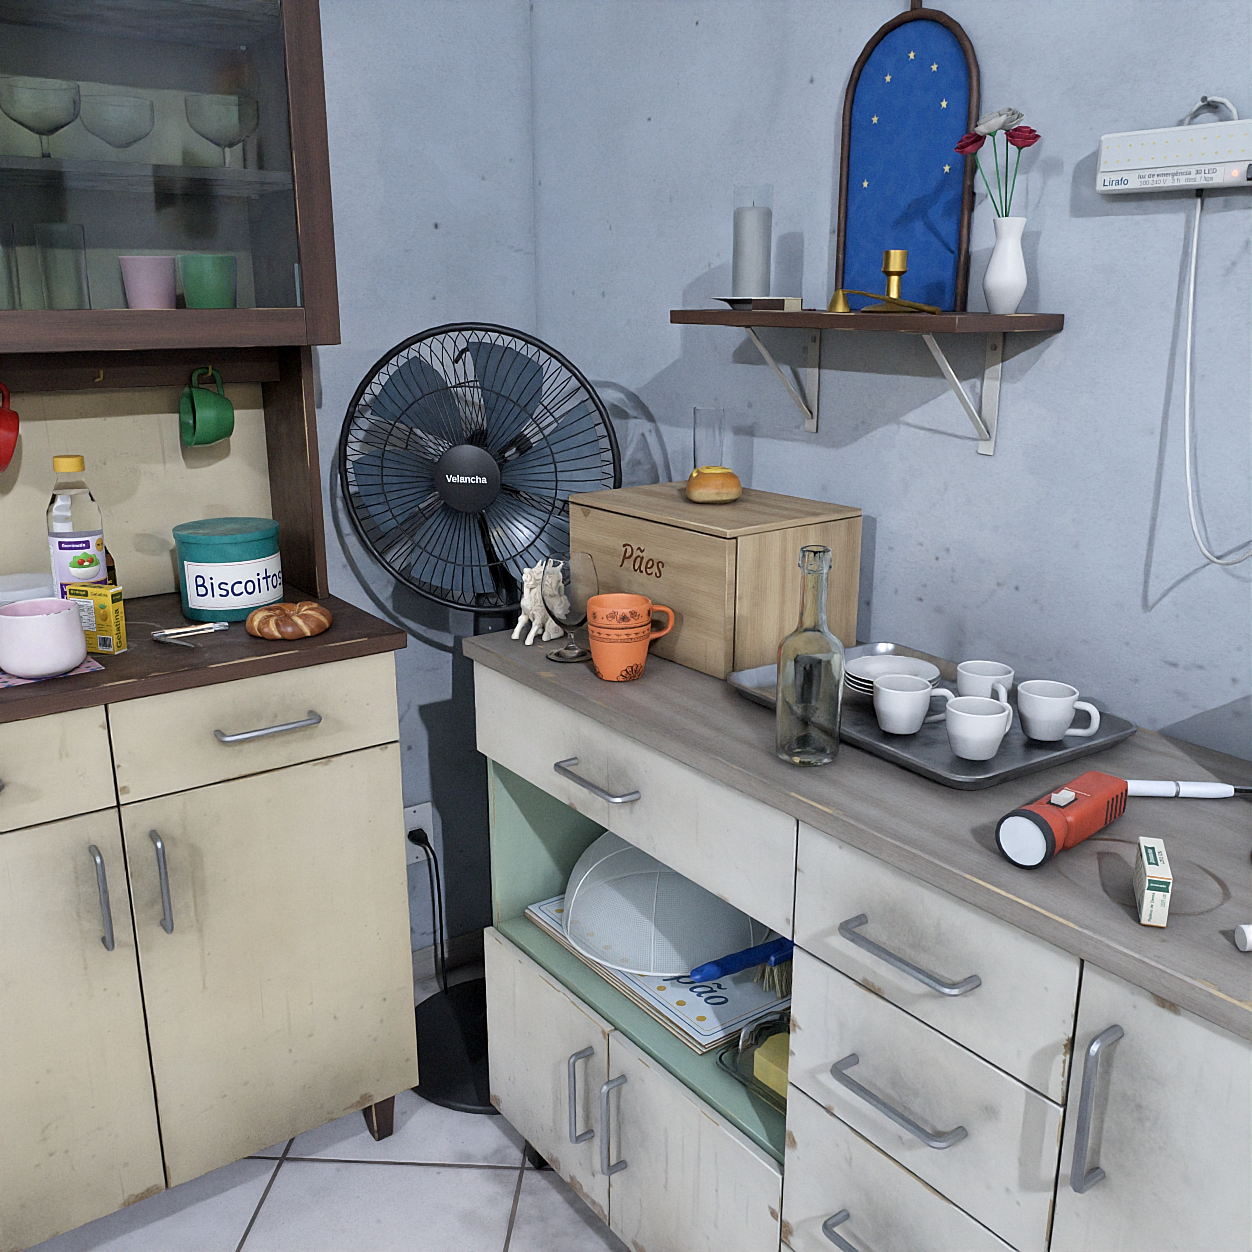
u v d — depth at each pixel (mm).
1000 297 1312
